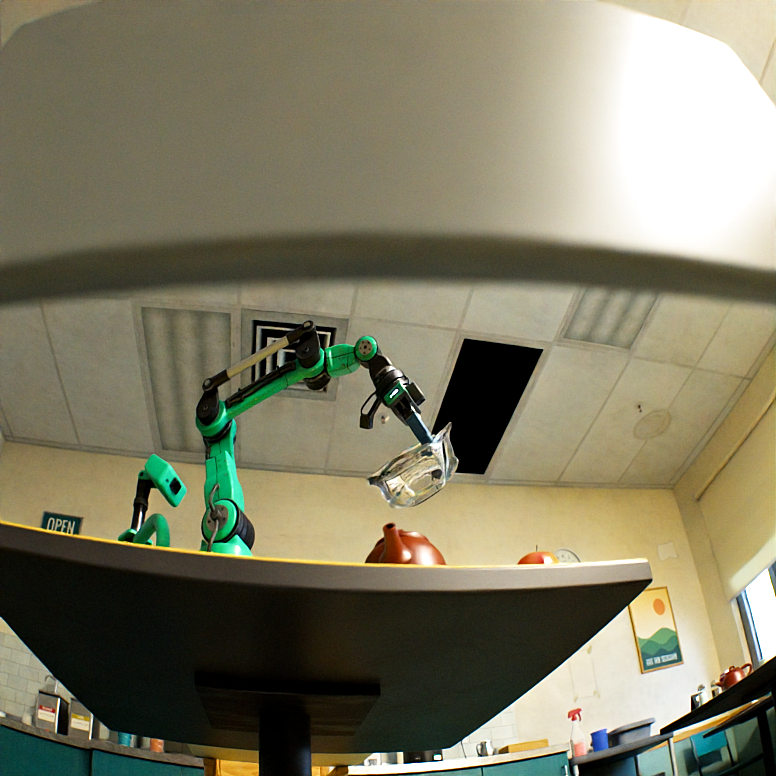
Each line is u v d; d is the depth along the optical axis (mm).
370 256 127
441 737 967
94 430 3460
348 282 133
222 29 175
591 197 139
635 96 171
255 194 131
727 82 197
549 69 172
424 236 127
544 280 134
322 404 3419
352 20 179
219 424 939
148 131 144
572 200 137
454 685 695
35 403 3239
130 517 3418
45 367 3029
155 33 176
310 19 179
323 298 2866
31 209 129
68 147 142
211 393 959
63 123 148
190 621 500
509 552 3830
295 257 126
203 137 142
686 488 4264
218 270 126
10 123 151
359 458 3813
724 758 3021
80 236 124
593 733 2736
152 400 3296
